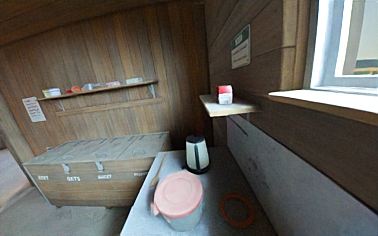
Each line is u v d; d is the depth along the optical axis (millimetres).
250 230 397
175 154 932
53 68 1464
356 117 135
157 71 1458
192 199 412
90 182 1238
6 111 1622
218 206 499
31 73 1487
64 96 1447
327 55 262
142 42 1359
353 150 163
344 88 230
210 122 1653
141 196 593
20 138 1764
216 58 995
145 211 514
